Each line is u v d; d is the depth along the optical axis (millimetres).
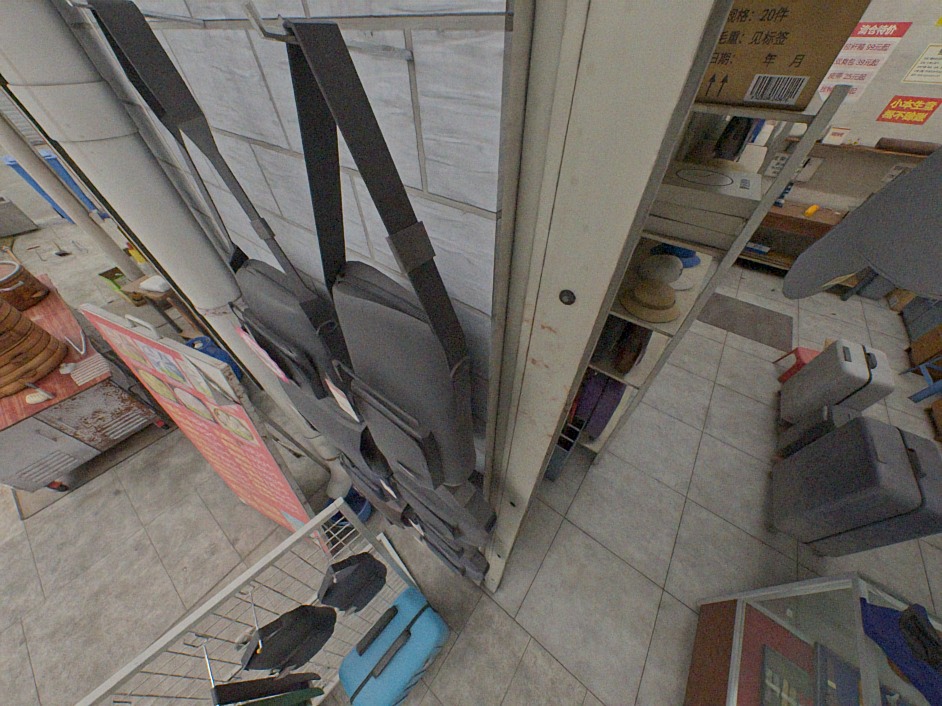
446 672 1451
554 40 163
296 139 312
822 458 1720
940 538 1866
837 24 698
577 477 2101
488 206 219
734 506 1981
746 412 2483
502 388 397
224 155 439
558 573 1723
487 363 339
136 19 259
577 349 275
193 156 516
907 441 1497
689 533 1870
